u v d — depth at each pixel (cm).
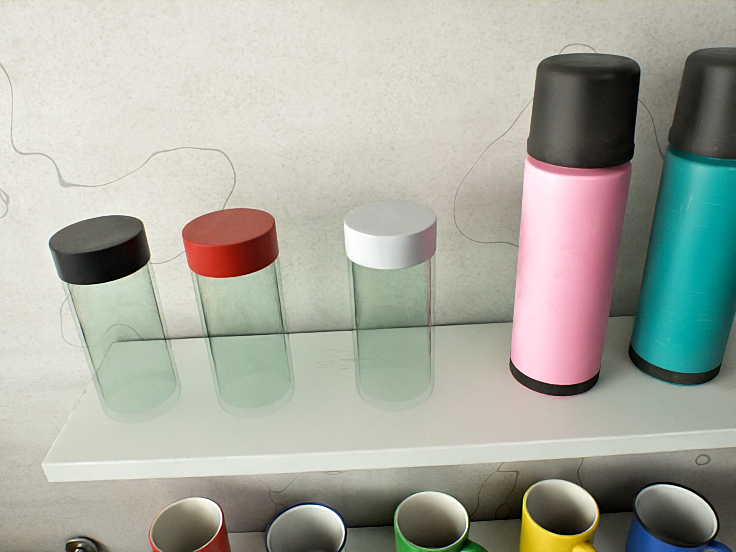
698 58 42.0
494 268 59.5
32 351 62.9
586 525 67.7
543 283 46.9
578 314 47.2
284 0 47.8
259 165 54.1
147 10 47.8
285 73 50.4
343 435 48.7
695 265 46.5
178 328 62.0
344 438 48.4
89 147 52.9
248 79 50.6
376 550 72.8
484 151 53.9
